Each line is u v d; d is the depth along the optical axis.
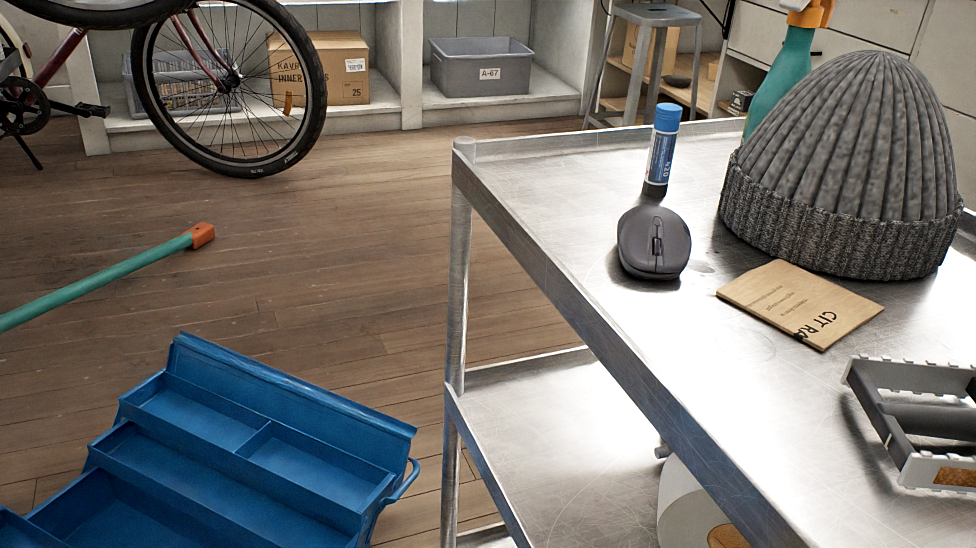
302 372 1.754
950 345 0.582
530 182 0.804
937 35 1.795
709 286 0.639
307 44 2.371
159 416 1.377
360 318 1.954
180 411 1.391
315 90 2.439
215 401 1.383
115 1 1.673
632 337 0.569
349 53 2.958
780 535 0.402
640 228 0.650
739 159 0.726
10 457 1.483
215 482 1.315
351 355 1.819
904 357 0.513
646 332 0.575
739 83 2.600
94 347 1.792
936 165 0.637
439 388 1.731
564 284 0.605
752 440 0.479
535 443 0.922
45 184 2.524
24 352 1.762
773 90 0.797
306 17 3.310
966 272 0.684
